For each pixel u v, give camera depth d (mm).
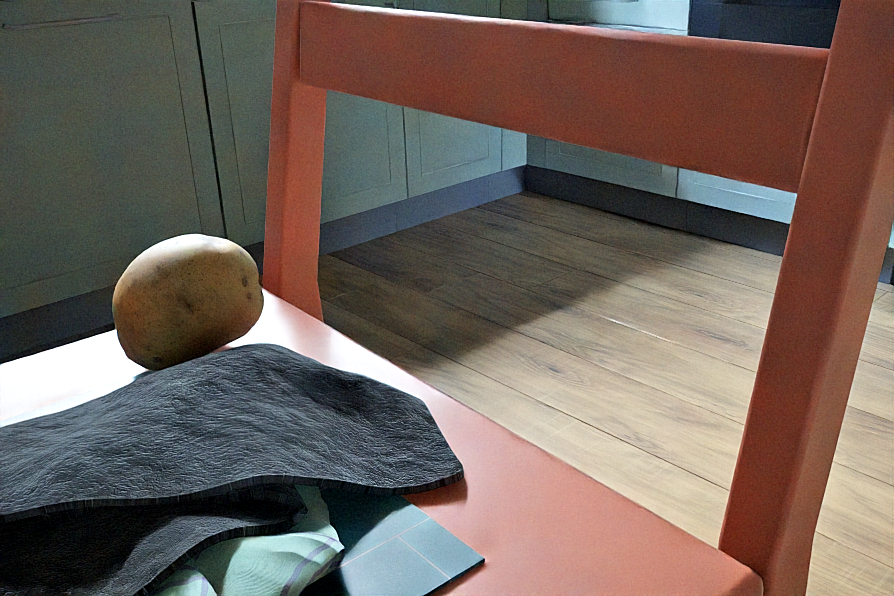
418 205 2738
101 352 523
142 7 1926
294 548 320
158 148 2041
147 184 2046
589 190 2850
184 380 413
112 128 1954
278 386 421
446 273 2384
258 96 2181
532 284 2295
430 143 2616
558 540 354
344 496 382
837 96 296
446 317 2123
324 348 519
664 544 350
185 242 483
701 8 2304
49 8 1798
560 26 389
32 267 1918
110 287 2120
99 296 2107
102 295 2112
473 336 2023
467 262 2454
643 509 372
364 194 2498
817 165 304
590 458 1559
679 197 2528
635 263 2409
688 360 1884
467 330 2054
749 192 2360
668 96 350
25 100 1815
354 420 422
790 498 326
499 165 2848
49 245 1930
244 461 364
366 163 2472
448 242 2609
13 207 1857
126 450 361
